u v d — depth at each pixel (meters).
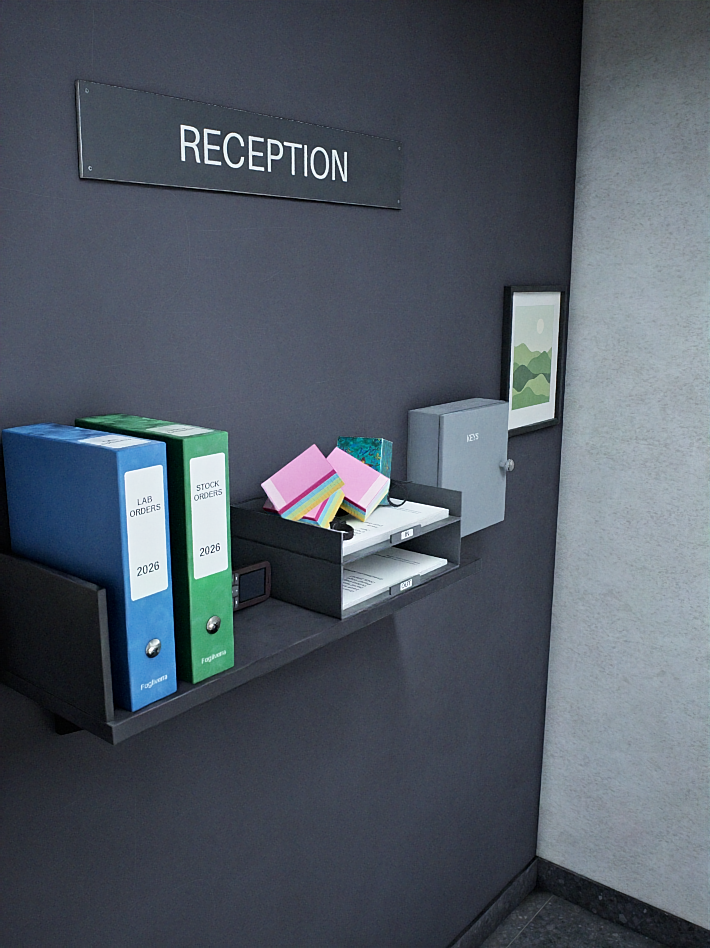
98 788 1.298
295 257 1.464
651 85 2.046
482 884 2.370
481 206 1.883
